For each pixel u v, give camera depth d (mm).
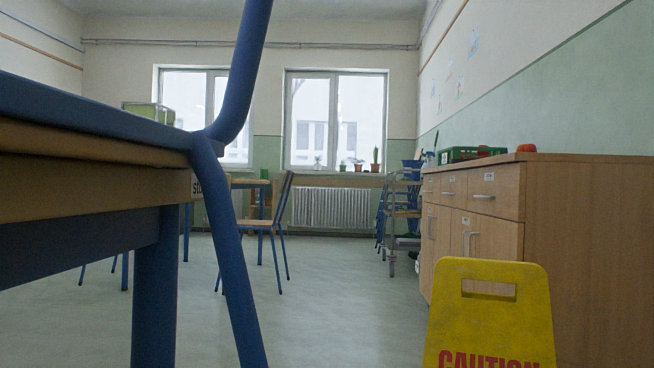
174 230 414
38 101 141
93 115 171
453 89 4025
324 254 4696
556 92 2011
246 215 6329
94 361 1795
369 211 6249
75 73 6289
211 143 317
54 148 157
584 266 1238
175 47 6380
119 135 193
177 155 267
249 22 348
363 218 6253
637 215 1232
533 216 1245
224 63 6347
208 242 5311
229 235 281
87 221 287
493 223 1455
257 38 350
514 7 2570
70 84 6185
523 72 2404
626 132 1494
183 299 2762
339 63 6272
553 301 1242
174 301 418
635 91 1454
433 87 4995
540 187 1244
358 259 4452
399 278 3602
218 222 279
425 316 2569
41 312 2409
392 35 6238
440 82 4619
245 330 279
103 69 6428
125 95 6413
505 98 2669
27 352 1864
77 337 2055
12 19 5092
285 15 6250
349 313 2579
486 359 819
